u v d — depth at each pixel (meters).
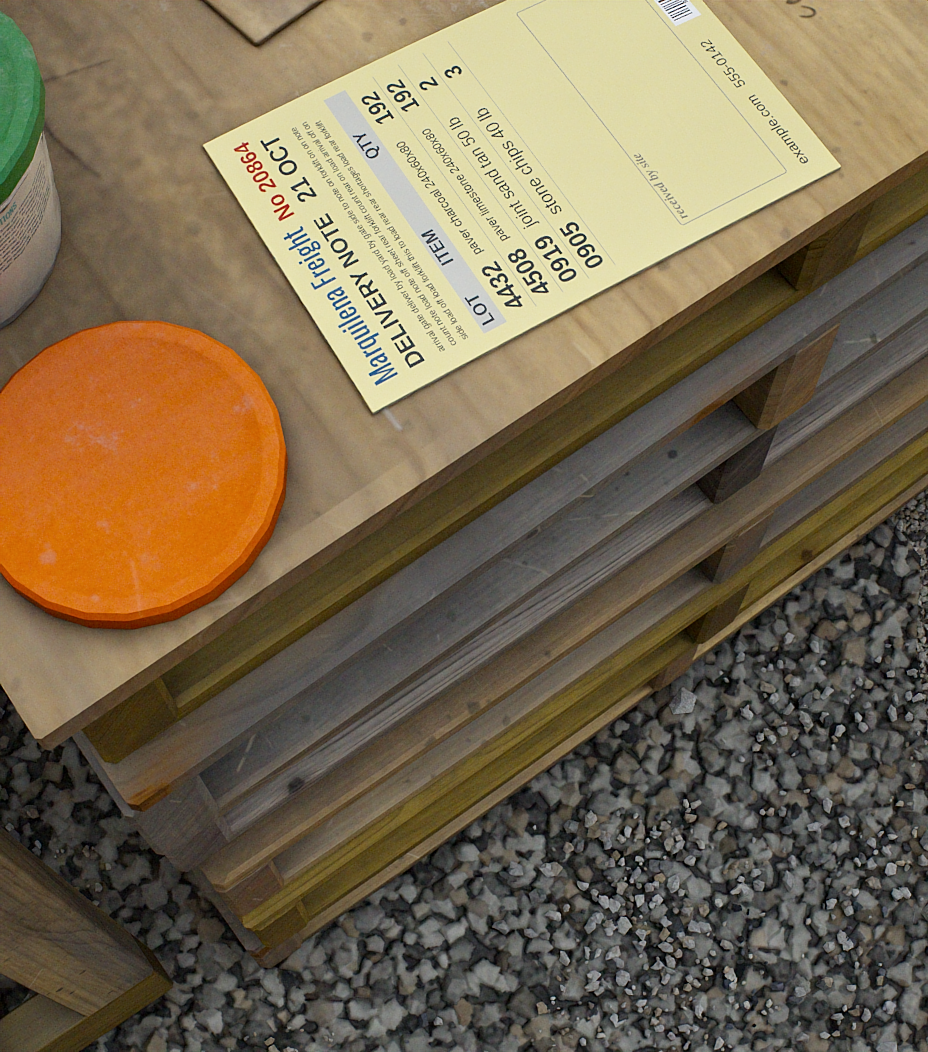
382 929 1.317
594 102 0.677
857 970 1.306
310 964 1.305
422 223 0.655
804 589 1.427
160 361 0.623
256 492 0.602
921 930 1.318
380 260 0.648
